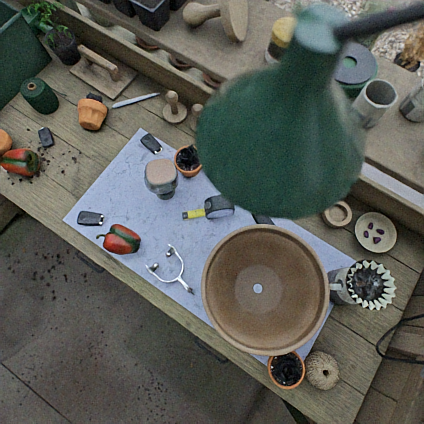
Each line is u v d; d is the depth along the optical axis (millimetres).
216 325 632
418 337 672
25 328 1565
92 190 855
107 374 1504
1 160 885
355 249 814
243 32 511
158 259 799
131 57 923
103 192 854
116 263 799
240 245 740
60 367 1512
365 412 740
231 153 261
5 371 1506
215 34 532
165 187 723
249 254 768
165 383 1494
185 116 915
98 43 971
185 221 830
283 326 700
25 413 1453
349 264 798
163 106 942
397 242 820
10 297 1609
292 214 273
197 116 841
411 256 809
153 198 849
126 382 1494
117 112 935
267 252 765
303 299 714
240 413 1458
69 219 830
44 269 1653
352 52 485
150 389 1486
